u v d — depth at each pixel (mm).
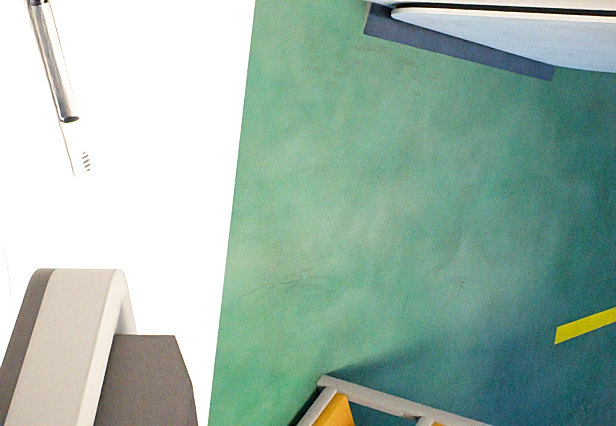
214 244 438
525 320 2499
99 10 359
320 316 1667
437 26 1718
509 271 2351
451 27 1706
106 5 361
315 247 1618
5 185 337
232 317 1460
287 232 1543
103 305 75
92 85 362
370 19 1632
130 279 396
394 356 1923
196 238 427
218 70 420
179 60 399
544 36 1665
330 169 1616
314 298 1642
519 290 2428
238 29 426
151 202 399
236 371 1492
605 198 2885
